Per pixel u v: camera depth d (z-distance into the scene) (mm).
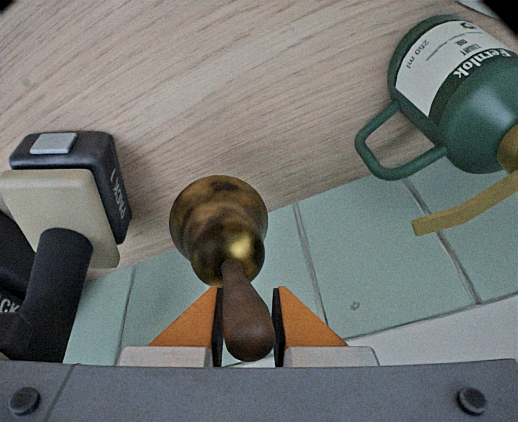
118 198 259
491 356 163
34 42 176
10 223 289
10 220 290
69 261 217
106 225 236
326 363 83
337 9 177
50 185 195
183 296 300
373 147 260
